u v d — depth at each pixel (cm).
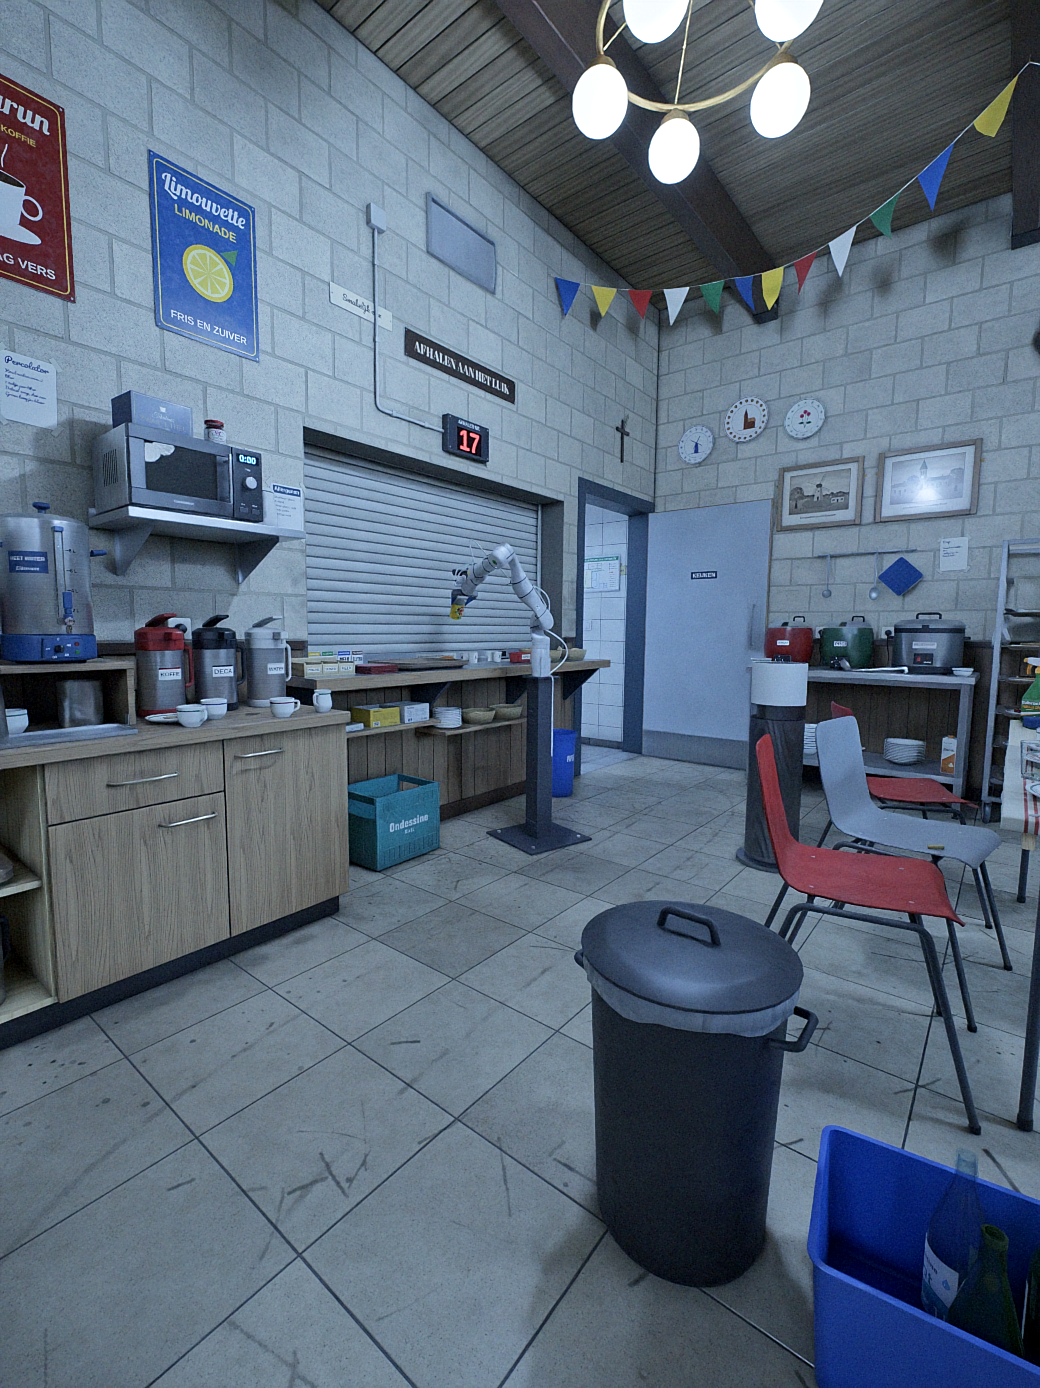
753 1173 104.2
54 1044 164.9
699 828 348.0
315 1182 124.5
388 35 280.6
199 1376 92.2
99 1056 160.4
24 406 198.2
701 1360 94.7
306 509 304.0
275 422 264.6
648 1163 104.7
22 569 171.1
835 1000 187.1
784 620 444.5
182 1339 97.0
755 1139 103.1
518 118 325.7
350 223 286.0
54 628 175.5
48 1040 166.4
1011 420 384.1
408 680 288.7
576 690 440.7
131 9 213.7
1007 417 385.2
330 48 272.6
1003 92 259.3
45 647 173.0
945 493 406.7
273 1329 98.4
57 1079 152.2
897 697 432.1
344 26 277.3
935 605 415.2
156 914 183.4
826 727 214.2
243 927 205.0
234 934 202.7
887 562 430.9
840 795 214.4
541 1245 112.2
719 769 495.2
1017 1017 179.6
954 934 175.9
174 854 186.2
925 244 404.8
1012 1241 98.9
